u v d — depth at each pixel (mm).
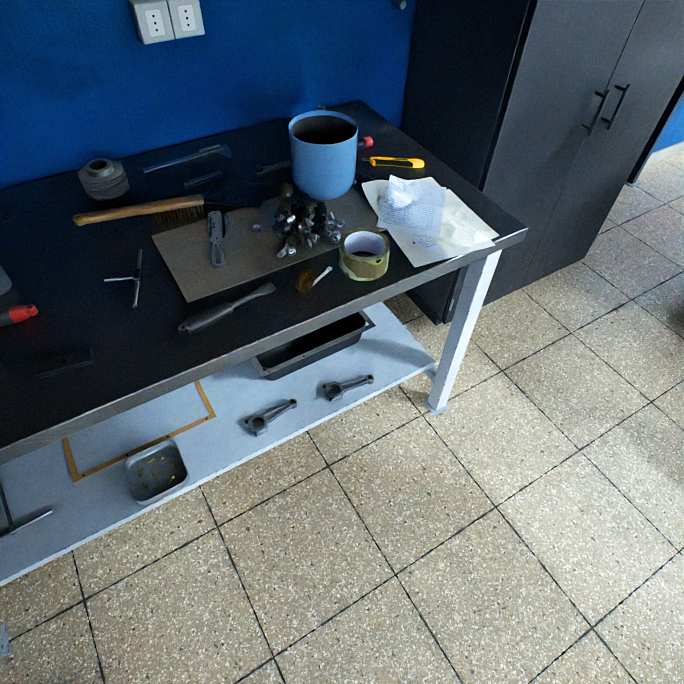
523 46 1181
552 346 2009
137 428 1446
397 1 1341
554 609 1387
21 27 1011
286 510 1544
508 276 1986
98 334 901
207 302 961
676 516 1570
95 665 1271
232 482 1597
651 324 2105
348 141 1055
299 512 1541
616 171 1858
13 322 902
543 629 1355
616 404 1837
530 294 2200
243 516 1528
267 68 1339
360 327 1665
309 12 1295
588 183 1807
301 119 1124
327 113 1136
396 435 1725
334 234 1071
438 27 1388
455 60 1381
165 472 1358
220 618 1348
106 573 1412
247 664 1282
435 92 1501
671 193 2754
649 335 2064
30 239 1064
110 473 1355
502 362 1948
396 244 1091
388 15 1419
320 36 1355
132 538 1476
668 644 1341
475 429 1751
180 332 892
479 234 1121
